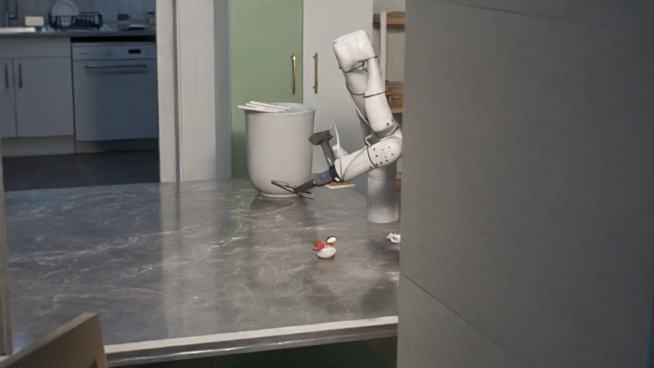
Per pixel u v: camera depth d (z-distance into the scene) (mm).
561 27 1467
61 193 4029
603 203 1399
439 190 1871
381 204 3640
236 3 4529
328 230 3558
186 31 4847
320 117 4730
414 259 1994
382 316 2771
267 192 3979
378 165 3322
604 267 1406
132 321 2724
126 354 2596
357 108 3429
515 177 1614
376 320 2762
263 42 4594
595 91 1400
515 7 1582
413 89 1949
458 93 1777
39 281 3027
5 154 8180
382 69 4775
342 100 4741
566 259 1493
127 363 2601
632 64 1320
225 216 3723
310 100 4702
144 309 2810
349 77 3338
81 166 7876
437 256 1897
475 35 1707
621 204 1361
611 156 1375
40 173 7644
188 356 2643
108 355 2583
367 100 3294
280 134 3891
